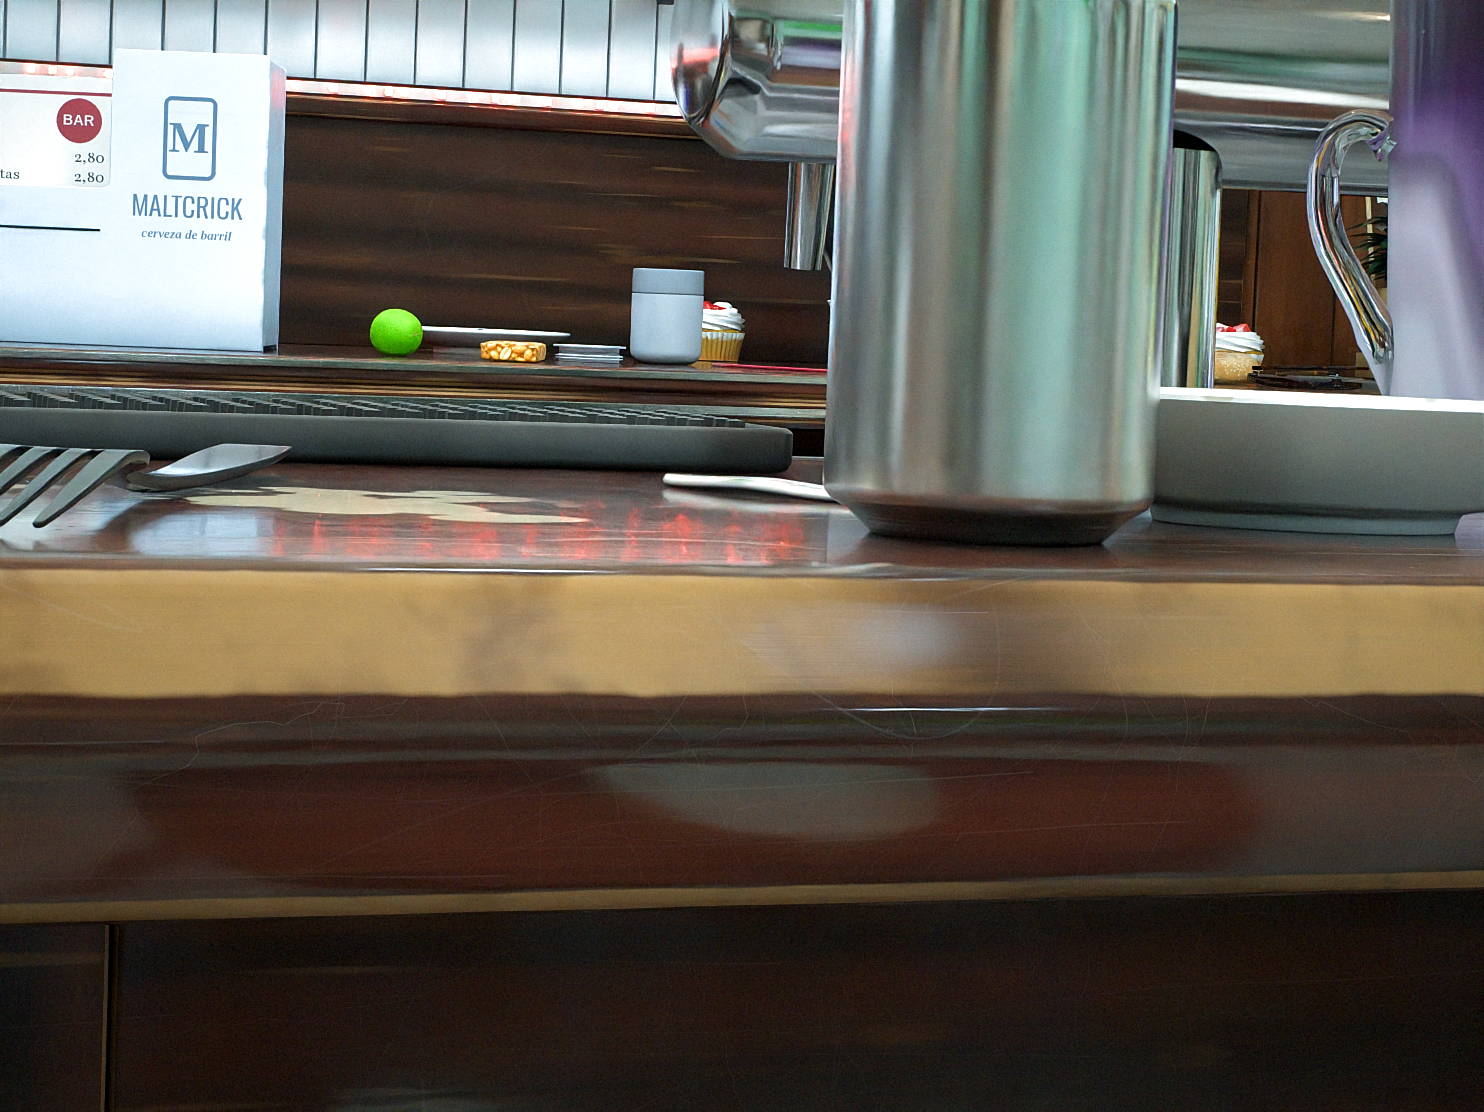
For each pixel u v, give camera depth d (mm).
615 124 2990
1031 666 544
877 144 620
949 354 613
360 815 506
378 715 503
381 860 511
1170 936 784
